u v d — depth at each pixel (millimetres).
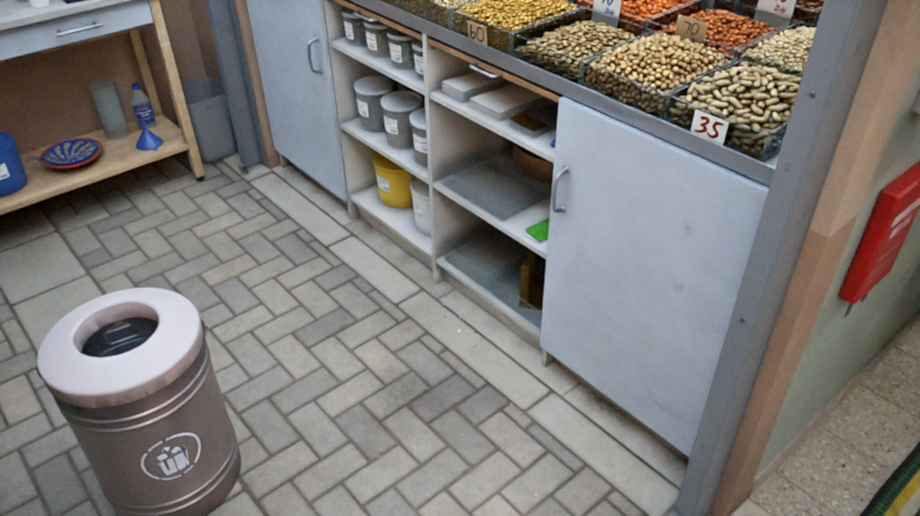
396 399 2309
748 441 1764
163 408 1718
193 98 3493
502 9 1981
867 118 1230
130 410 1670
